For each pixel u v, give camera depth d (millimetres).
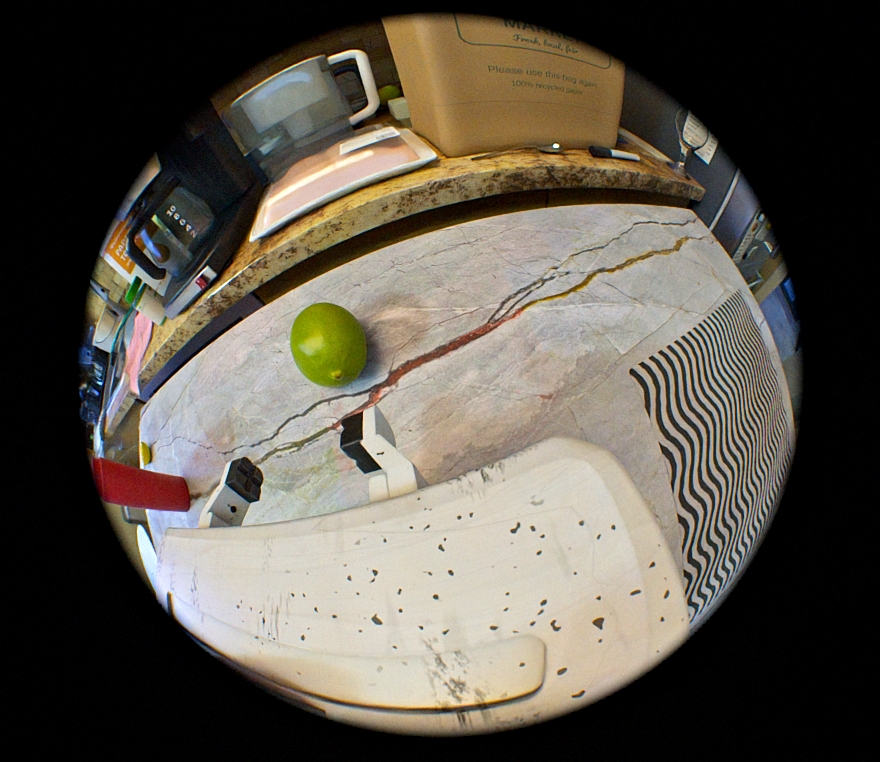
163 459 224
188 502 190
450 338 212
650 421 164
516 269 226
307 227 243
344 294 245
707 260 203
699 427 149
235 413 222
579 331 198
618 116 167
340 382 179
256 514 183
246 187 267
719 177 154
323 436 200
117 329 408
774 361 130
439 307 223
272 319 253
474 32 68
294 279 328
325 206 253
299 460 196
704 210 269
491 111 189
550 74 122
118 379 388
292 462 196
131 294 169
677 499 134
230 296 269
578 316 203
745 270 357
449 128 207
